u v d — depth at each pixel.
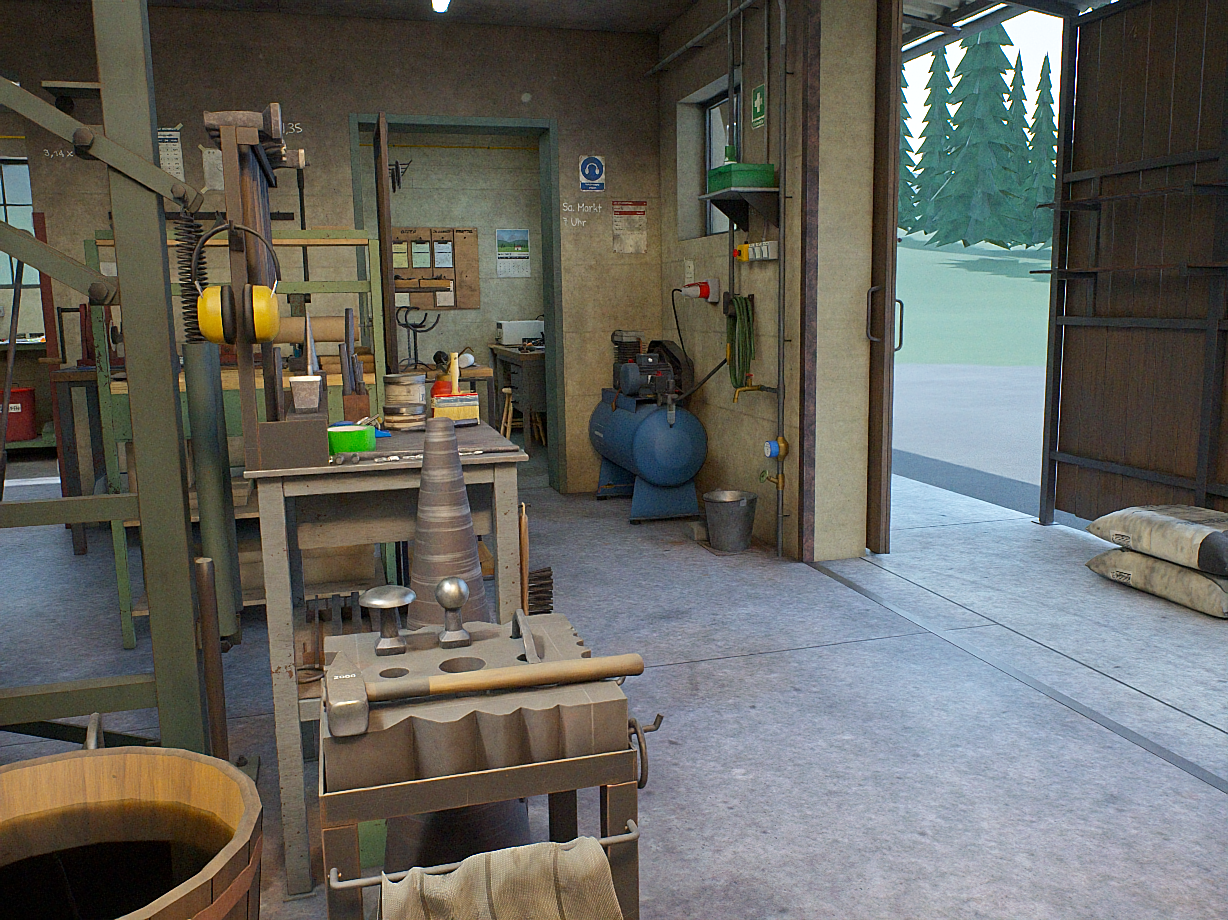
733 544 4.532
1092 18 4.470
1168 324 4.166
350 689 1.163
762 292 4.587
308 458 1.837
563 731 1.226
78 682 2.218
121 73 2.018
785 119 4.170
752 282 4.688
